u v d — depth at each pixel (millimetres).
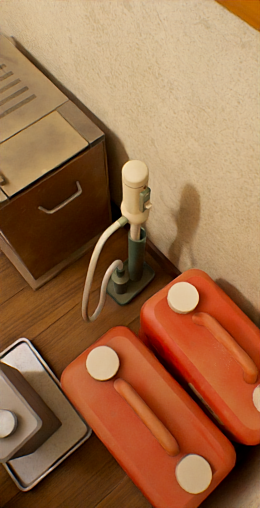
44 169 915
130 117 901
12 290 1318
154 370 851
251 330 885
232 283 1014
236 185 736
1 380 900
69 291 1315
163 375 850
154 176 989
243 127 626
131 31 703
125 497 1076
